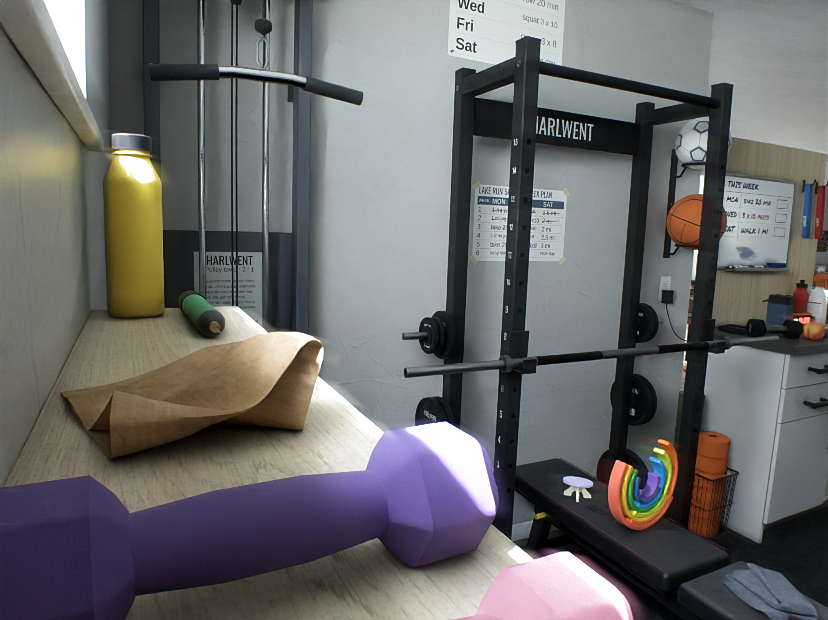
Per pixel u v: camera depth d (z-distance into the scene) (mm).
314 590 205
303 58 1620
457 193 1815
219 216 1704
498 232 2141
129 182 731
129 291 749
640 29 2312
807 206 2844
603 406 2506
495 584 156
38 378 385
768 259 2803
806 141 5521
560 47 2151
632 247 2193
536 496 1959
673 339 2647
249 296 1698
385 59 1860
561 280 2305
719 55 3062
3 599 144
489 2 1995
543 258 2249
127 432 300
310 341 364
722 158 1859
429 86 1941
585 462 2506
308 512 196
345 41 1795
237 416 359
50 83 412
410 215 1976
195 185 1662
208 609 192
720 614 1326
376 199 1914
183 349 589
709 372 2662
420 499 208
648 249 2496
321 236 1849
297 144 1649
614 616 143
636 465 2293
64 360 519
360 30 1811
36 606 147
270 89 1717
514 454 1641
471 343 2157
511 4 2034
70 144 609
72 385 447
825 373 2362
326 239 1858
